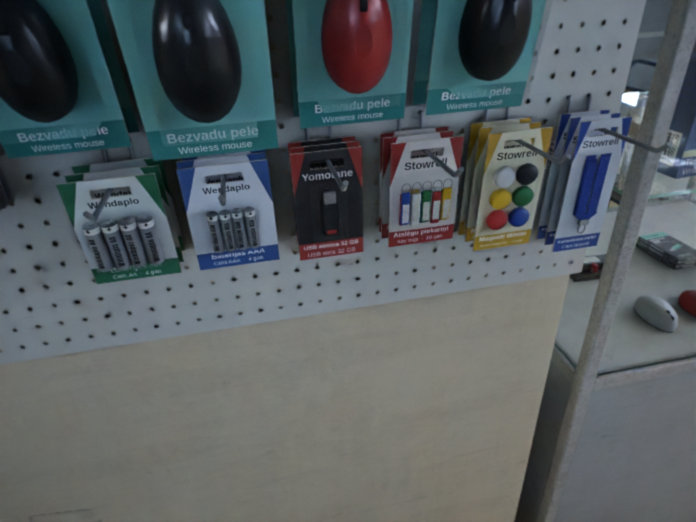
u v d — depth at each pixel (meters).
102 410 0.668
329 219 0.505
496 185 0.523
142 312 0.584
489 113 0.549
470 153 0.551
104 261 0.464
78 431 0.677
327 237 0.525
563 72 0.542
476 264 0.649
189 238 0.550
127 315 0.582
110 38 0.420
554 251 0.603
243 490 0.806
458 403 0.808
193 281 0.577
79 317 0.571
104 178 0.455
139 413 0.683
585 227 0.588
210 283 0.583
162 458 0.734
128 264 0.474
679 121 0.736
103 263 0.464
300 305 0.626
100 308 0.570
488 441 0.874
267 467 0.791
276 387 0.710
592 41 0.532
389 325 0.696
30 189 0.490
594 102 0.568
